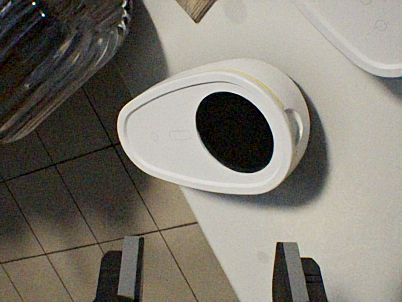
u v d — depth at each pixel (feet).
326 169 1.318
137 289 0.869
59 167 6.246
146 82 1.444
